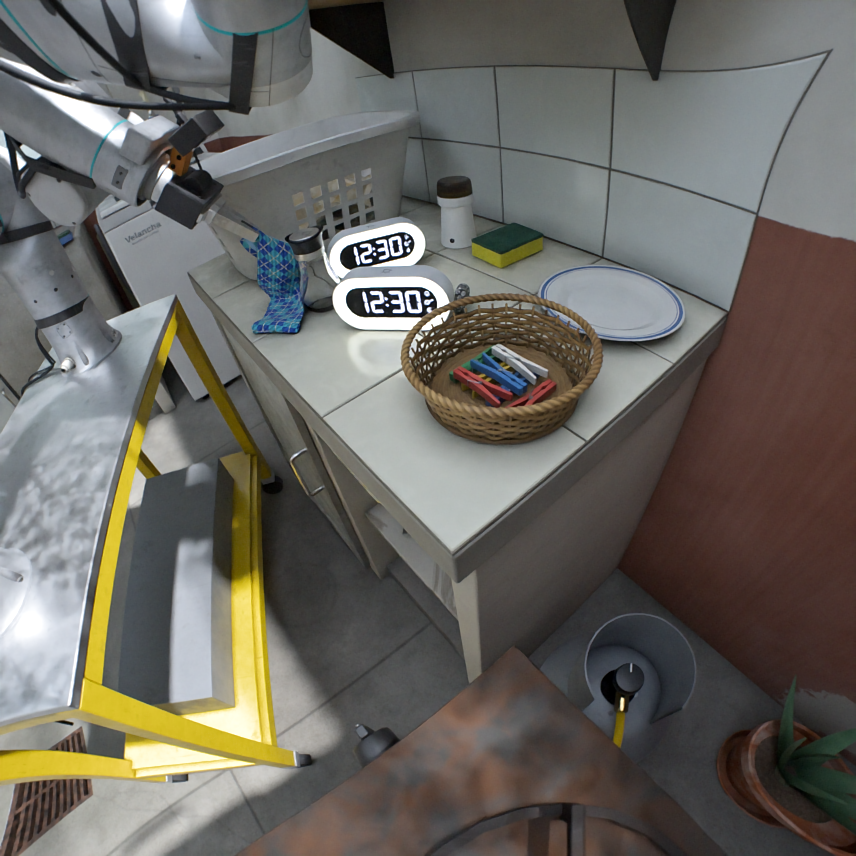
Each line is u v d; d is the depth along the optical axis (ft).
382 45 2.284
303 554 4.246
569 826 0.650
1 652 1.248
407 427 1.516
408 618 3.687
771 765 2.113
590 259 2.182
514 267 2.196
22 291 2.053
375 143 2.208
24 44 0.946
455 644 3.328
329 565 4.130
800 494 1.859
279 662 3.536
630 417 1.512
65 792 2.844
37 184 1.454
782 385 1.699
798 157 1.175
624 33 1.352
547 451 1.365
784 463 1.874
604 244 2.122
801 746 2.150
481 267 2.235
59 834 2.654
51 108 1.234
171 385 6.591
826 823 1.940
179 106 1.020
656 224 1.803
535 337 1.657
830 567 1.856
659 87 1.374
